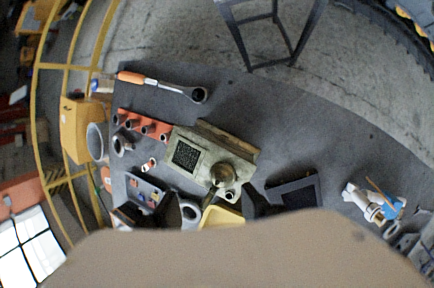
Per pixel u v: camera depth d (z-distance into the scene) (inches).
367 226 10.02
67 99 26.38
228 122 12.95
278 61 34.71
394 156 8.00
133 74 13.87
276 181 12.70
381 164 8.81
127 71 15.32
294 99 10.86
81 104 26.02
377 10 15.56
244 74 11.65
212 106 13.08
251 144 12.74
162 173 16.45
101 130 22.45
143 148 16.63
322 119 10.42
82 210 101.75
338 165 10.59
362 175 9.81
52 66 32.68
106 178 27.67
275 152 12.24
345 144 10.06
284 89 10.94
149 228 2.51
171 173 16.02
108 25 50.87
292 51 32.75
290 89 10.79
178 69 13.29
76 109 25.04
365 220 10.09
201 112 13.51
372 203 6.49
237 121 12.70
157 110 14.93
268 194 11.94
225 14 13.22
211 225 15.77
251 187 4.02
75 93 29.79
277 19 31.32
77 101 27.08
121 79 14.82
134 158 17.53
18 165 77.41
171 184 16.37
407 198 7.28
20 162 83.94
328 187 11.22
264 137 12.28
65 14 57.25
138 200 18.68
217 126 13.33
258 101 11.81
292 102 10.97
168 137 13.65
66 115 27.80
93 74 37.79
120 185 20.04
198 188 15.32
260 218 2.95
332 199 11.24
